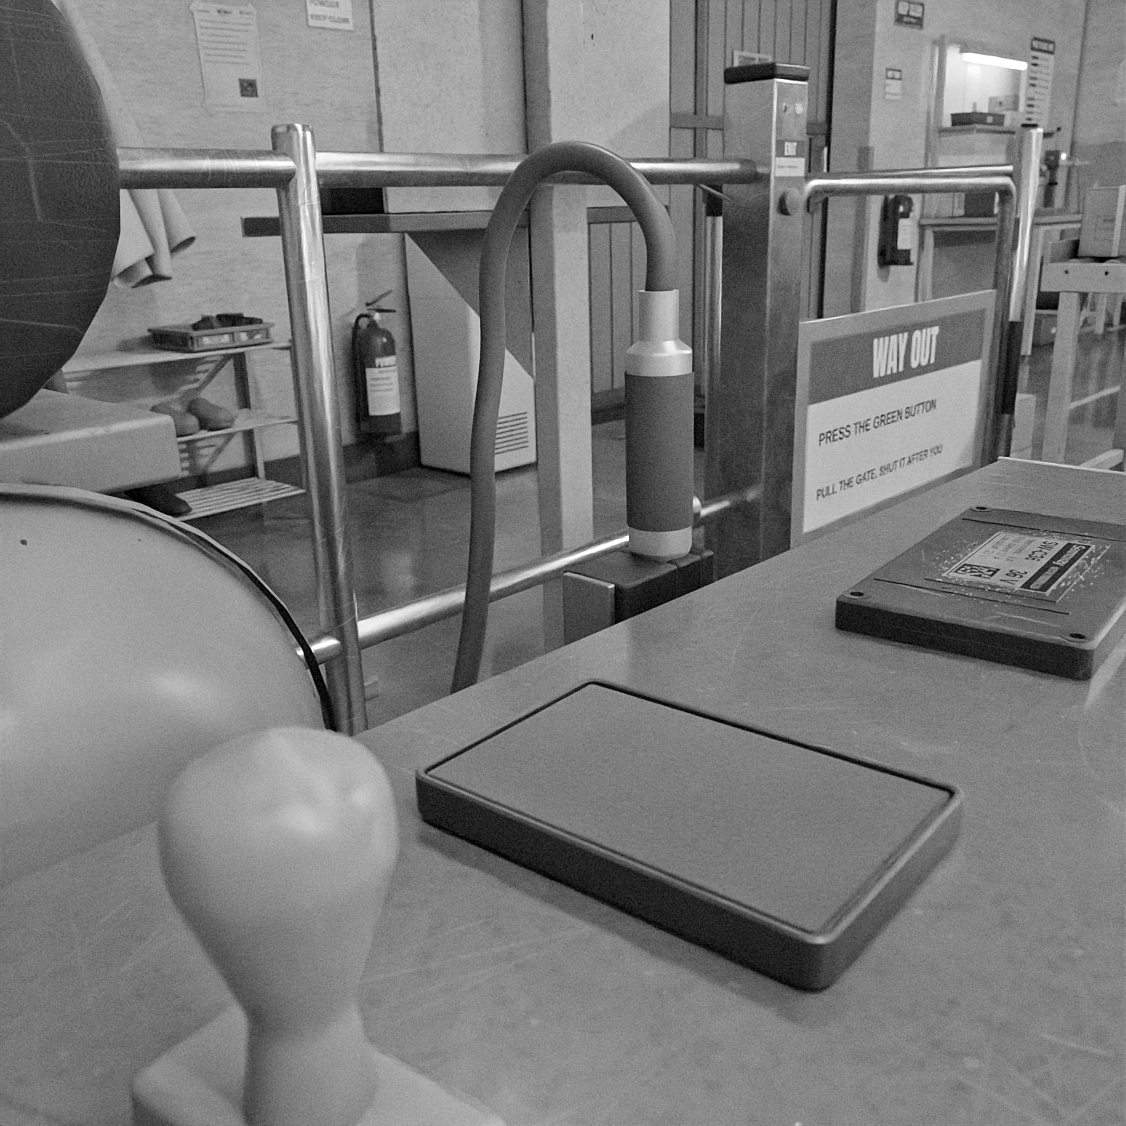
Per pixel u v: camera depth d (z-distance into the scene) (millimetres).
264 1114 147
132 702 293
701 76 5424
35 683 278
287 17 3500
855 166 6249
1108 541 406
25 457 329
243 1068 160
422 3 1154
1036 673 323
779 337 1527
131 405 3371
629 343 5438
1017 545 402
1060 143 8068
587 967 204
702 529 3323
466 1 1194
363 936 141
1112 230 2299
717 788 242
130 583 318
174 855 131
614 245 5209
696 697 313
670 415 416
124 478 352
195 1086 157
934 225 6684
